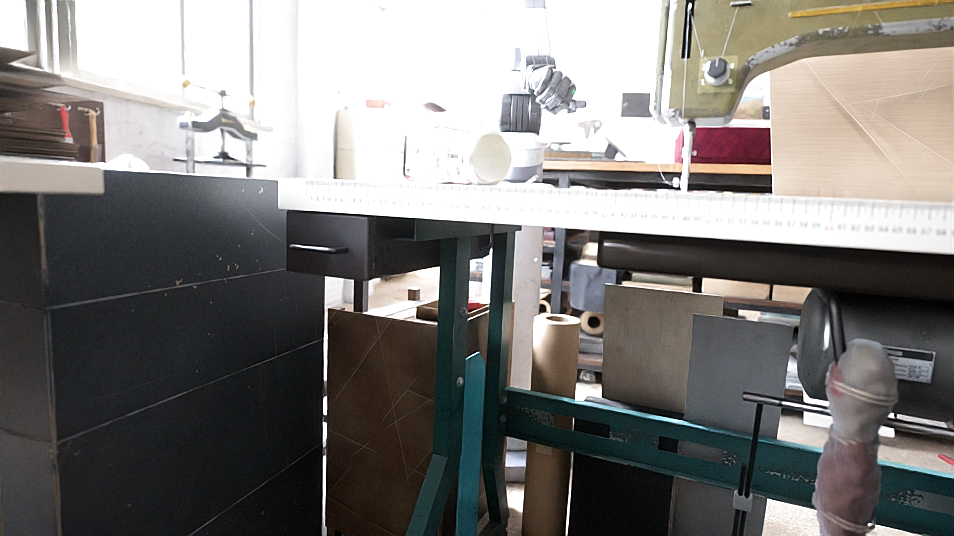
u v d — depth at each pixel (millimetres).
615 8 7351
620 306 1110
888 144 797
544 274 2285
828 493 546
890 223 471
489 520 1206
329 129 4413
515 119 1499
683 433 1003
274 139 3908
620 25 7363
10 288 549
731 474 975
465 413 966
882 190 797
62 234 547
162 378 675
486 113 7862
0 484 588
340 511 1161
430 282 4773
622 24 7342
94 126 2402
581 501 1121
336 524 1170
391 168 4586
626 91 7445
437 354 905
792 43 600
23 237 535
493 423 1113
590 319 2441
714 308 1032
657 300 1074
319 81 4198
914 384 615
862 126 812
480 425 1034
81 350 575
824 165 830
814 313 675
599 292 2168
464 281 906
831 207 488
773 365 907
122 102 2627
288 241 768
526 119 1495
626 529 1086
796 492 933
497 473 1142
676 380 1107
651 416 1017
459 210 644
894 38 579
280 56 3907
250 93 3765
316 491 1022
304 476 981
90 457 594
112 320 605
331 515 1173
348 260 727
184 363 705
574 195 585
